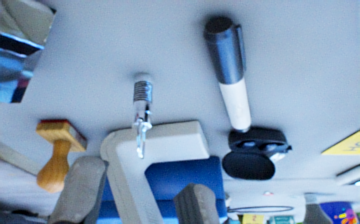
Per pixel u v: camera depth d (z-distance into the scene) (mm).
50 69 184
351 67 182
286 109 237
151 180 341
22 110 238
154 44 161
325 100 222
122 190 237
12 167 2692
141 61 176
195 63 178
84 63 178
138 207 231
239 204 749
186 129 252
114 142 267
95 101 224
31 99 221
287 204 750
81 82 198
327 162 383
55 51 167
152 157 284
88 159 101
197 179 337
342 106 232
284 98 219
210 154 350
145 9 138
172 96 216
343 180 425
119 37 156
